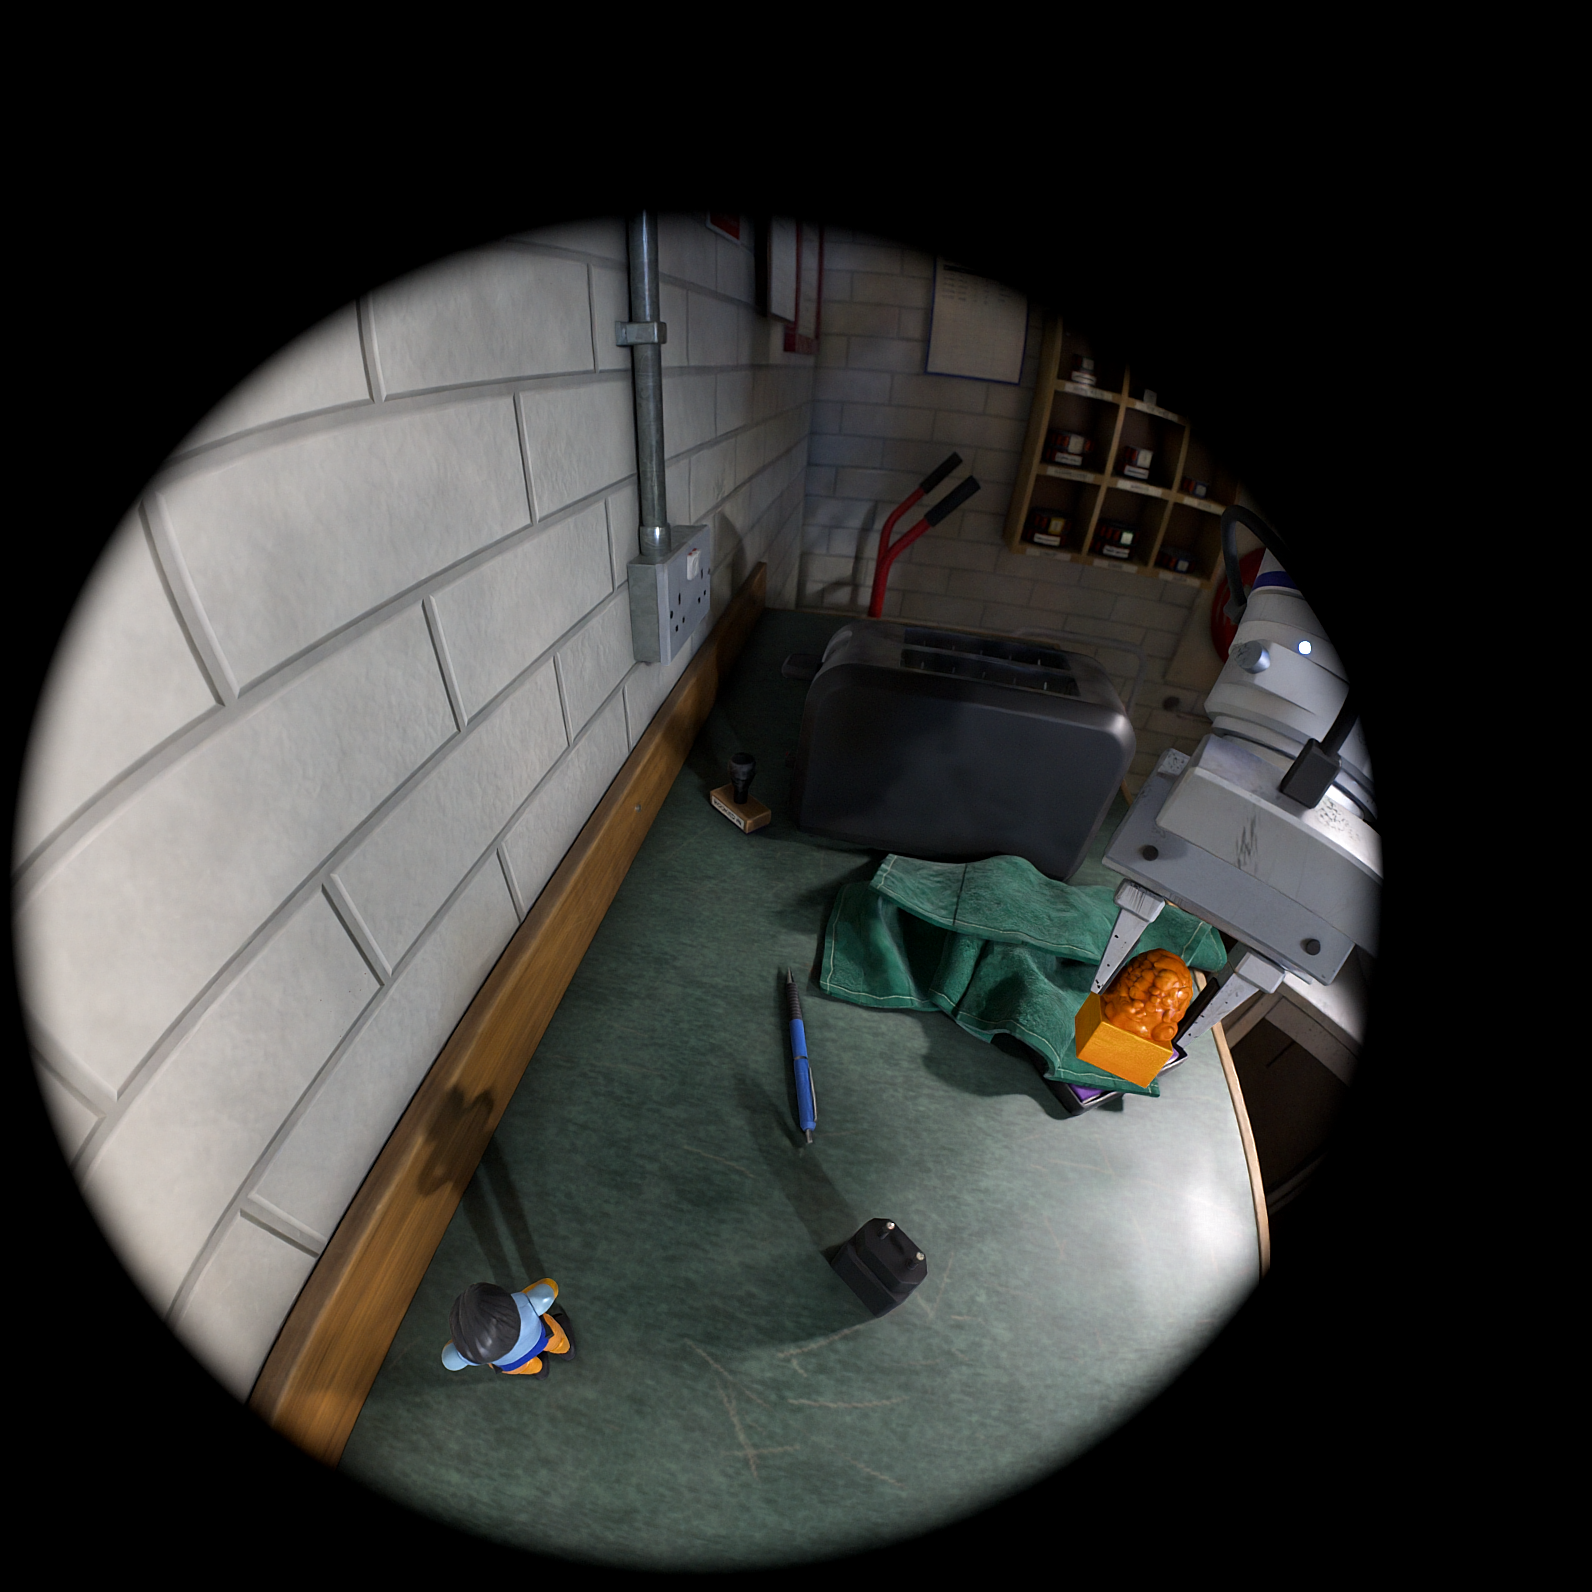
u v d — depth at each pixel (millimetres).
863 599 1638
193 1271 186
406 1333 297
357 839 248
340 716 226
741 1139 380
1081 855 505
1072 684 468
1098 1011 262
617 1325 304
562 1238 337
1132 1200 340
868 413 1320
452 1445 259
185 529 146
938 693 456
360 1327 265
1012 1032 385
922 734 477
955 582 1539
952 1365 285
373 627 232
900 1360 288
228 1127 202
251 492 164
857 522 1504
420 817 287
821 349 1248
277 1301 231
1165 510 1144
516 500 308
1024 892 471
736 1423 270
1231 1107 378
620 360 381
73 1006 140
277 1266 230
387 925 277
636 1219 345
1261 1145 1190
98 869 145
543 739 395
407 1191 295
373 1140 290
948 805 510
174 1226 178
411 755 272
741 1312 309
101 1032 150
